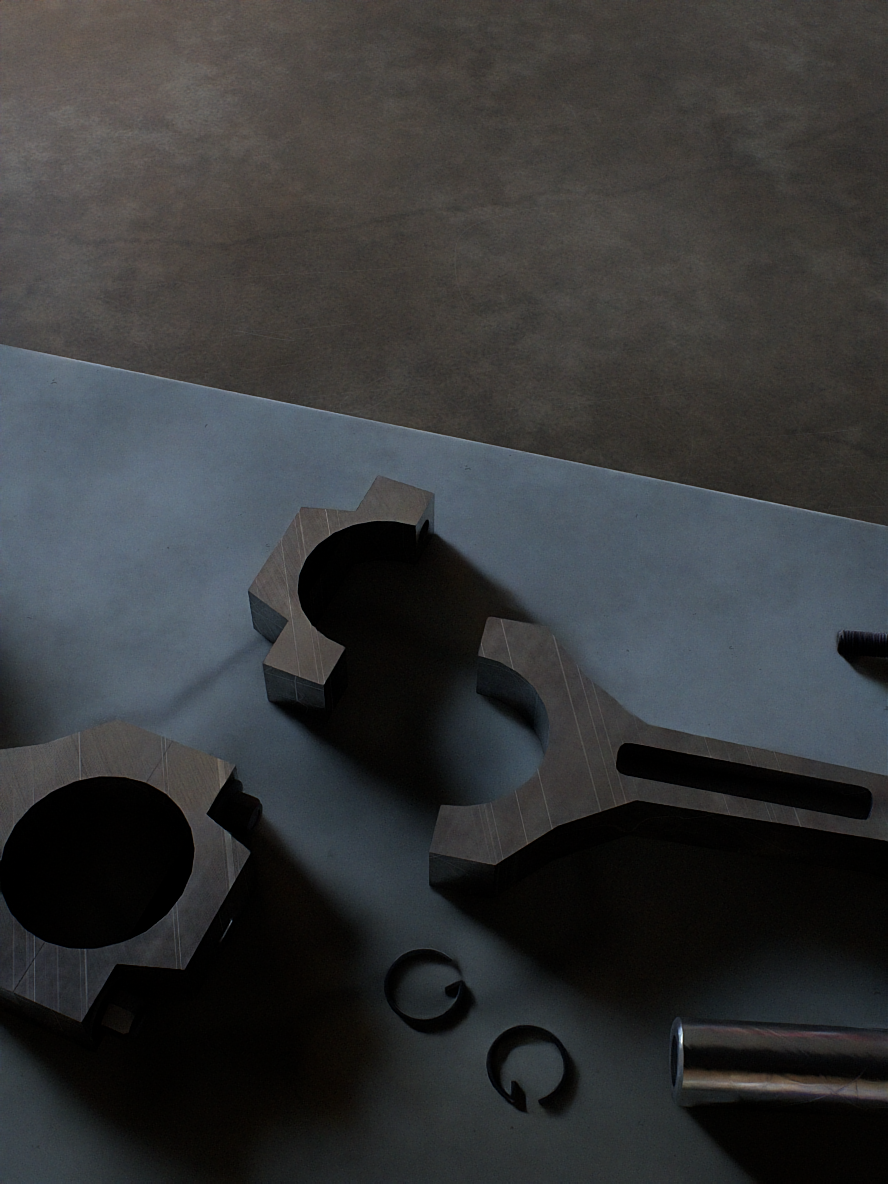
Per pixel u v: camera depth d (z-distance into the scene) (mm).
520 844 454
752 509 567
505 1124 425
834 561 552
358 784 491
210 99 1093
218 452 581
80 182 1032
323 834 480
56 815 473
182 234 1000
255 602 515
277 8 1167
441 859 454
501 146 1063
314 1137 422
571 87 1107
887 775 496
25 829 463
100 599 537
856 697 515
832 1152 421
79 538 554
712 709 511
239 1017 443
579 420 899
